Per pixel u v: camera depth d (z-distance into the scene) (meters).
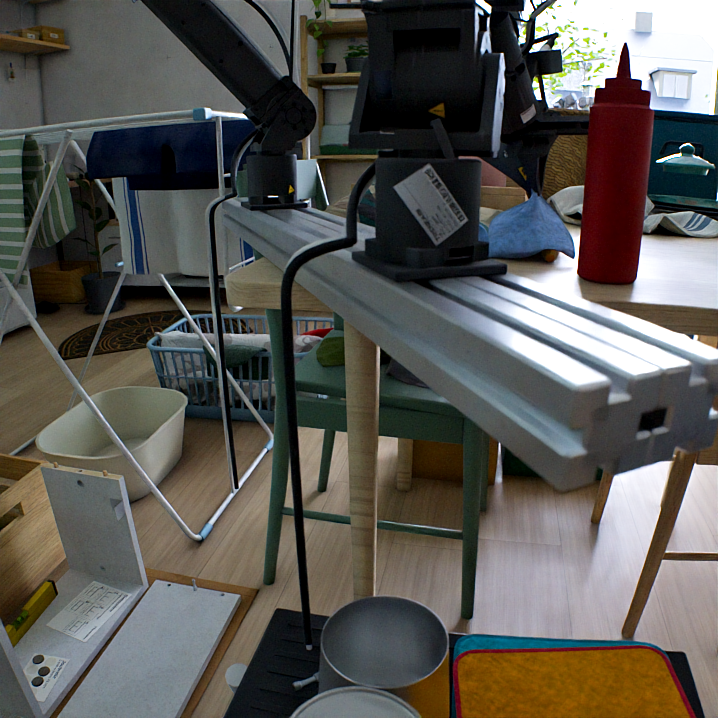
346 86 2.926
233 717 0.393
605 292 0.469
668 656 0.435
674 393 0.198
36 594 1.044
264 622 1.086
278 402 1.024
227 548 1.299
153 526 1.368
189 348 1.809
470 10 0.280
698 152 1.147
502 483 1.557
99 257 3.153
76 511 1.105
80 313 3.198
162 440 1.517
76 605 1.073
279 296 0.500
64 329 2.909
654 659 0.427
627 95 0.438
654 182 1.191
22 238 1.132
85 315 3.155
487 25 0.323
